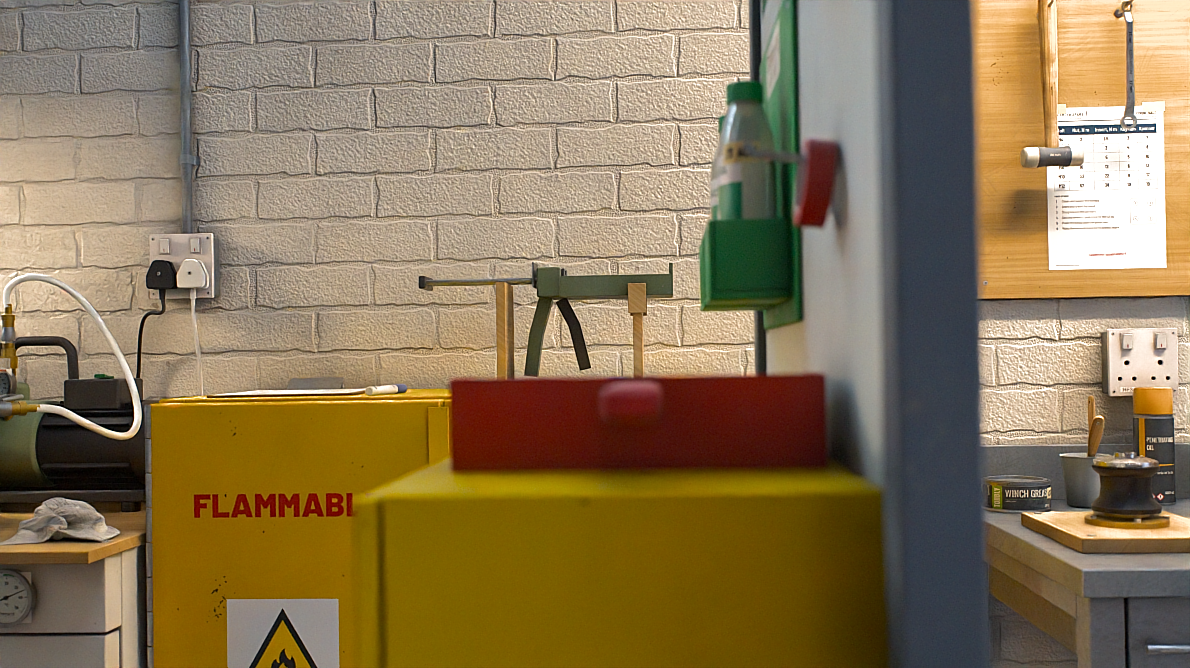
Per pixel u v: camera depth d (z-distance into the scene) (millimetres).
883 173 553
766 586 601
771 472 700
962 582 527
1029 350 2115
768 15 1200
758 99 1023
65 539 1671
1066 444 2107
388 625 613
